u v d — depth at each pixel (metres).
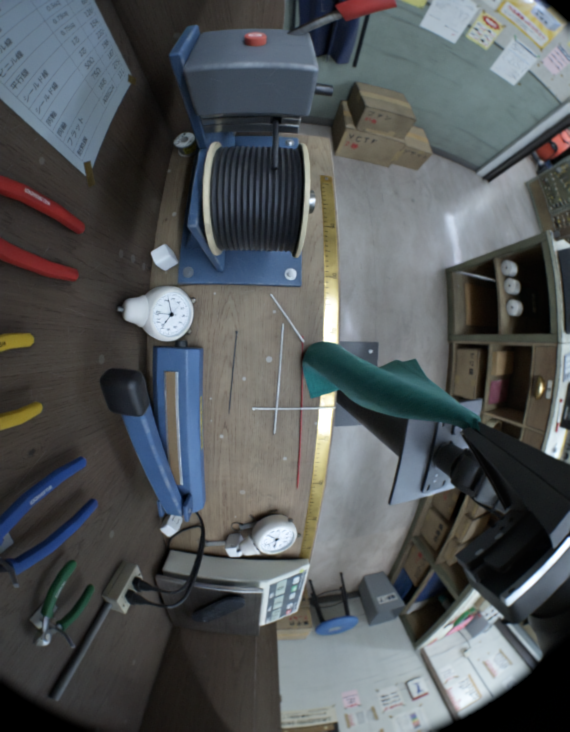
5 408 0.125
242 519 0.419
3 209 0.109
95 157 0.208
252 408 0.419
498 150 0.891
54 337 0.195
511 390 0.822
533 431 0.522
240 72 0.117
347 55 0.626
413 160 1.143
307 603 0.968
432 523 1.034
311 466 0.420
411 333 1.218
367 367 0.251
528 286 0.789
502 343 0.778
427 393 0.168
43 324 0.178
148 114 0.294
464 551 0.073
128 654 0.119
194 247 0.414
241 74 0.119
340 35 0.520
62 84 0.107
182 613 0.300
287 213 0.211
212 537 0.418
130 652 0.127
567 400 0.415
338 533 1.198
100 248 0.264
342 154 1.214
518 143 0.698
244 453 0.421
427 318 1.219
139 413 0.225
